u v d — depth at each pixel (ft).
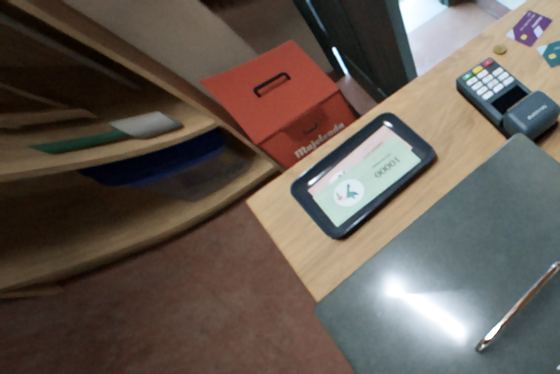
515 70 1.733
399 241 1.067
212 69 4.543
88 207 4.696
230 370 4.090
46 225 4.610
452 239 1.063
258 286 4.476
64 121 3.863
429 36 6.269
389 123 1.606
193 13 4.192
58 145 3.677
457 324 0.959
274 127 3.910
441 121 1.621
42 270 4.401
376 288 1.010
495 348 0.930
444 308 0.978
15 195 4.736
